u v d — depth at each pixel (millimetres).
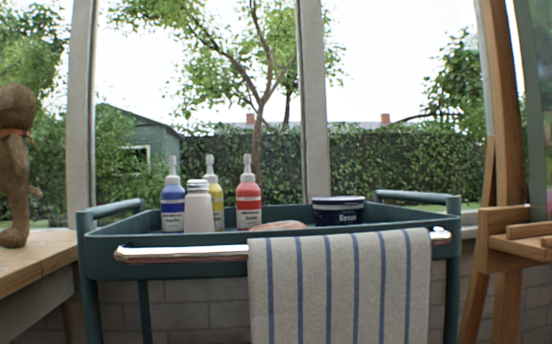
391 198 667
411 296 351
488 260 543
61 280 640
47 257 486
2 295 364
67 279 667
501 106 586
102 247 370
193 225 576
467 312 700
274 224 634
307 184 923
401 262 350
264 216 760
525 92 548
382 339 347
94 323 407
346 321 343
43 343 808
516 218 551
